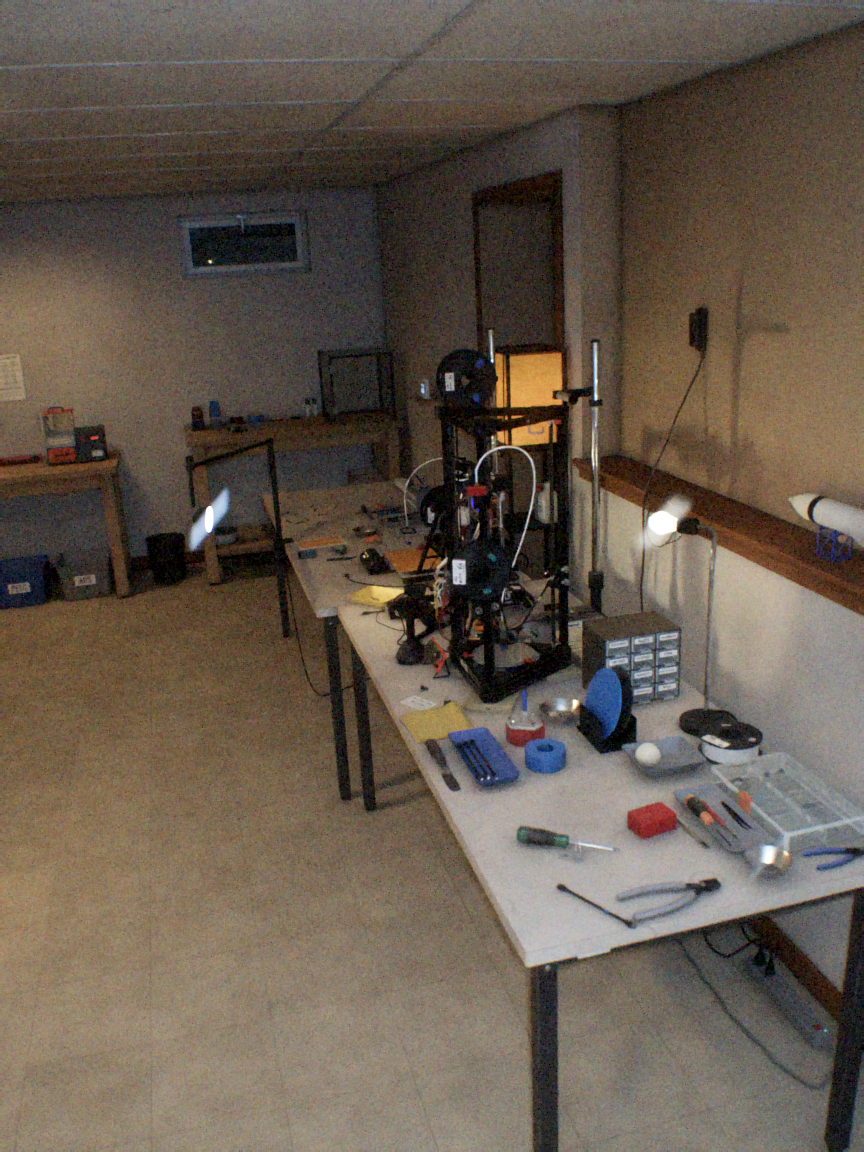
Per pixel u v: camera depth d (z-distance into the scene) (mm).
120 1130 2196
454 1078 2306
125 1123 2215
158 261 5968
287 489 6579
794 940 2567
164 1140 2166
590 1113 2187
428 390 5305
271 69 2358
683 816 1976
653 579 3123
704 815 1935
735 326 2753
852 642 2190
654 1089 2241
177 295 6052
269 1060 2386
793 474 2579
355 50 2200
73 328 5950
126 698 4504
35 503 6183
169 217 5912
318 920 2904
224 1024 2510
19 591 5805
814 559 2307
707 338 2906
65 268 5842
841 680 2246
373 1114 2215
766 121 2481
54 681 4733
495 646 2688
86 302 5927
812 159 2328
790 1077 2247
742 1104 2183
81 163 4008
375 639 2994
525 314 4504
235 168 4621
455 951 2743
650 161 3090
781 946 2615
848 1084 1972
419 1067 2344
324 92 2721
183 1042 2454
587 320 3414
